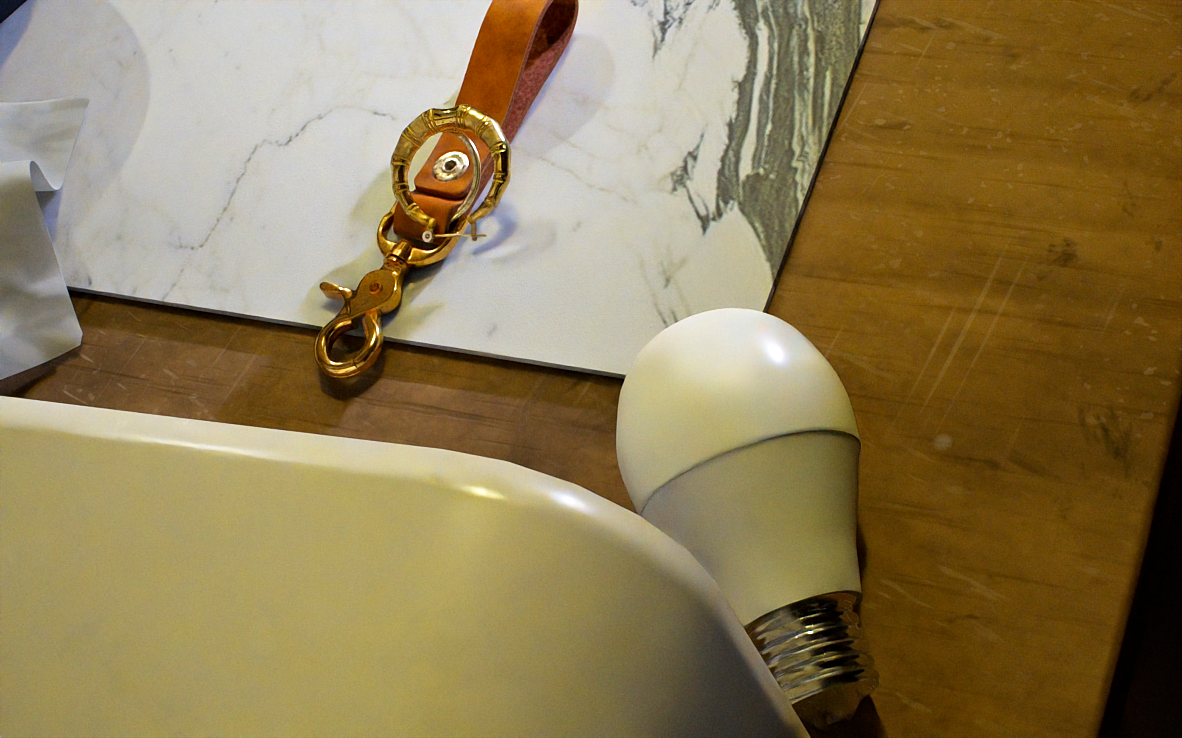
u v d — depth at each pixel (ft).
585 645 0.903
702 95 1.830
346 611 0.903
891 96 1.771
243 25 2.111
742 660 1.010
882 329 1.624
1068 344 1.557
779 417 1.394
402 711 0.868
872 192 1.713
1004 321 1.590
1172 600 2.627
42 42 2.218
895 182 1.711
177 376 1.846
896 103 1.765
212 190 1.968
